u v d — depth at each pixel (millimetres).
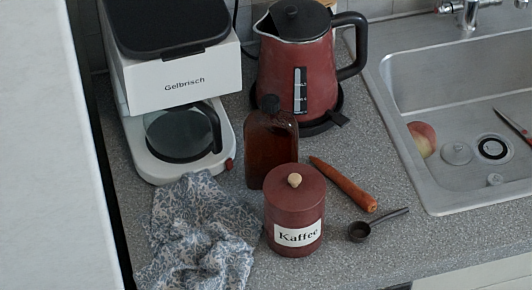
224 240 1682
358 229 1718
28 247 1279
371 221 1709
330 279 1656
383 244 1702
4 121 1110
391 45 2032
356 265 1674
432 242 1702
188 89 1628
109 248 1325
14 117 1109
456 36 2048
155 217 1740
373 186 1788
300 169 1643
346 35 2052
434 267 1684
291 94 1809
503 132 2100
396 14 2093
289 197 1603
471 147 2071
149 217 1748
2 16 1005
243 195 1780
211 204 1765
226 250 1646
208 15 1597
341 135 1872
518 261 1825
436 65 2067
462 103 2158
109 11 1610
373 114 1907
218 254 1631
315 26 1745
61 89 1098
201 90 1639
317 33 1737
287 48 1744
